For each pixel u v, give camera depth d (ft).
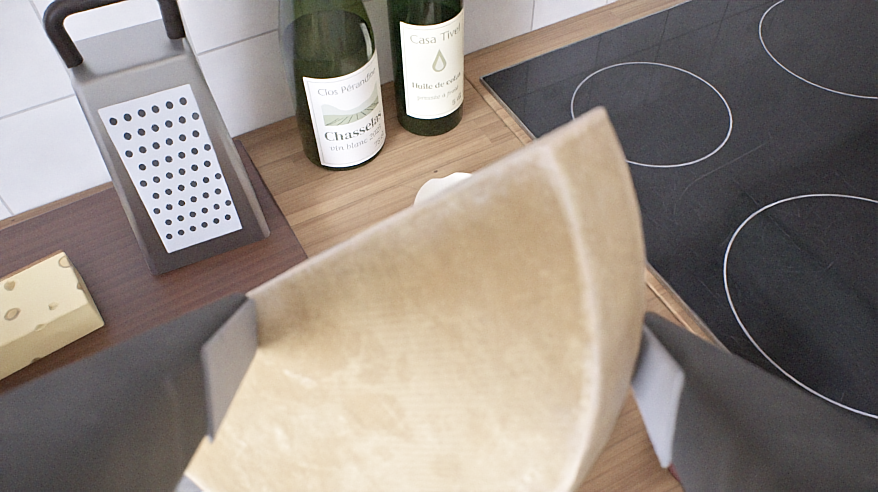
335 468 0.478
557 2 2.542
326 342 0.440
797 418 0.305
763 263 1.885
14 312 1.707
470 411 0.401
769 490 0.268
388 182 2.152
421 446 0.428
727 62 2.400
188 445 0.356
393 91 2.412
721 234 1.951
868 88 2.290
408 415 0.425
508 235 0.351
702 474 0.330
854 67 2.356
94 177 2.167
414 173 2.171
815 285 1.836
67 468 0.254
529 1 2.477
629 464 1.588
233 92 2.183
